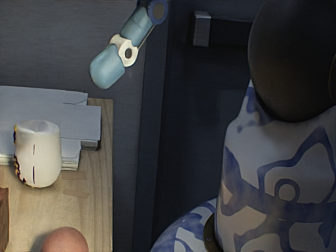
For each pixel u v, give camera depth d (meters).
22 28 1.174
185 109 1.376
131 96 1.242
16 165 0.790
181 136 1.395
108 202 0.806
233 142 0.524
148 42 1.197
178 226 0.581
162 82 1.225
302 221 0.476
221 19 1.285
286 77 0.461
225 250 0.523
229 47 1.341
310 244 0.484
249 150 0.506
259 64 0.482
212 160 1.422
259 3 1.317
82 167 0.893
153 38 1.195
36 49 1.190
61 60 1.203
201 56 1.341
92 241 0.712
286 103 0.475
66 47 1.196
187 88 1.361
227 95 1.376
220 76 1.360
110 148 0.971
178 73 1.348
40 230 0.717
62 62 1.204
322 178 0.466
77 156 0.891
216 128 1.398
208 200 0.640
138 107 1.251
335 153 0.476
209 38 1.295
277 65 0.465
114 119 1.254
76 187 0.833
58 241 0.592
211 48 1.338
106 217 0.769
